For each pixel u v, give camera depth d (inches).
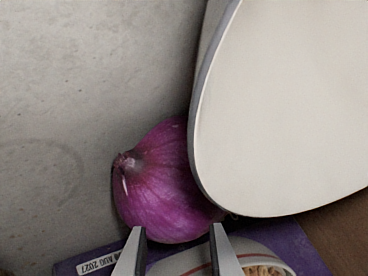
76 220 11.53
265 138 7.98
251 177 7.48
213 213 9.42
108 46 7.95
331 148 8.82
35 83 7.81
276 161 8.08
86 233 12.22
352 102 9.01
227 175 6.79
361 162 8.98
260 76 8.06
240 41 7.54
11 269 11.80
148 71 8.85
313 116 8.76
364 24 8.84
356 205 16.35
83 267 12.57
